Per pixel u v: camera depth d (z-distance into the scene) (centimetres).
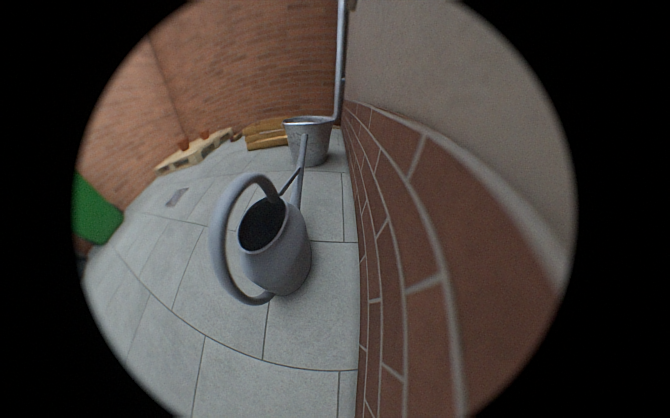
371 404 6.5
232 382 10.7
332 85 101.2
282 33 48.5
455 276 6.1
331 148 90.0
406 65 9.4
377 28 11.1
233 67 69.1
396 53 10.1
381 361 10.9
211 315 22.5
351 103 57.0
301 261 26.8
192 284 27.1
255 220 30.6
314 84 100.8
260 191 58.3
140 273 20.9
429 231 10.6
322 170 69.5
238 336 20.6
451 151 7.0
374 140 27.8
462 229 6.3
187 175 77.7
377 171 27.2
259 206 27.2
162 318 15.0
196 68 53.3
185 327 16.8
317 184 61.5
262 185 20.4
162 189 66.9
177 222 43.7
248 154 88.4
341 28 42.2
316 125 52.2
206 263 33.6
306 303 30.1
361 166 42.3
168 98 64.0
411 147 13.4
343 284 33.9
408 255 14.0
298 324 25.9
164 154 94.7
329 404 10.0
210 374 10.3
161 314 15.7
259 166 73.9
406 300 11.9
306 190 58.7
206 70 60.5
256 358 17.4
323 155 70.0
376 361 12.0
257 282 20.3
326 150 69.5
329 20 39.4
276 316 26.8
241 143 111.4
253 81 89.7
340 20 35.8
